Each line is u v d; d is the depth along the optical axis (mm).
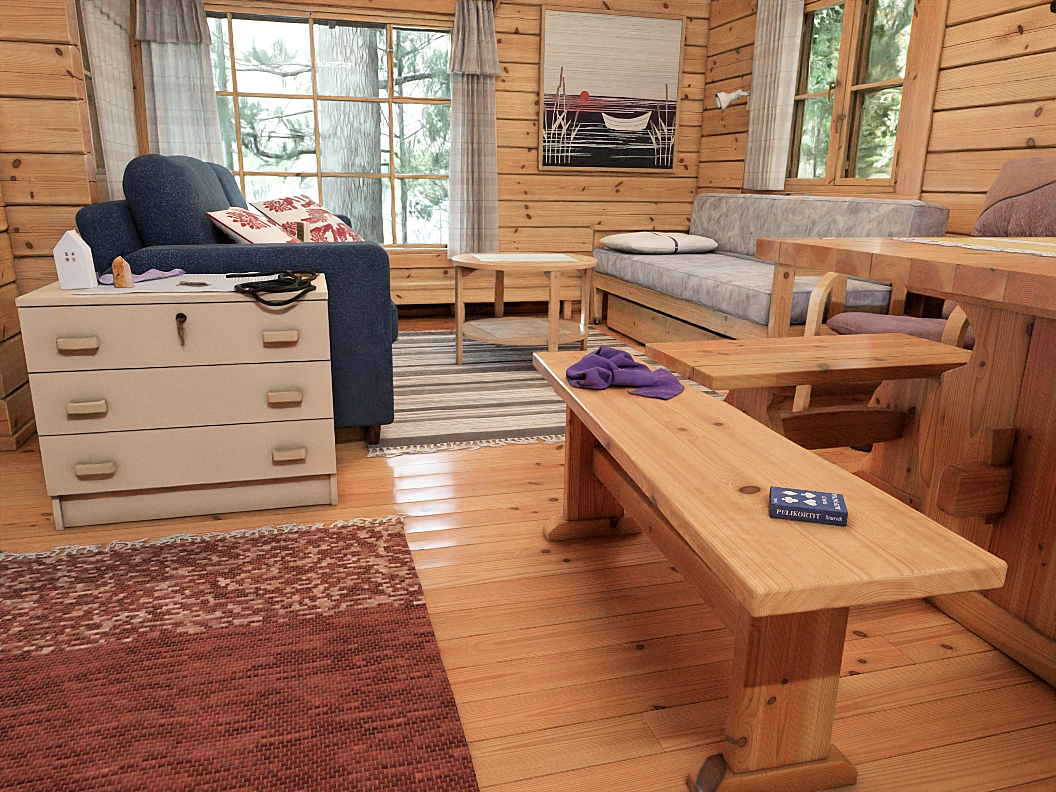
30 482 2178
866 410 2010
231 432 1913
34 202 2499
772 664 1036
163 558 1740
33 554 1758
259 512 2004
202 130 4305
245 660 1376
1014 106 2884
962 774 1144
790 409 3010
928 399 1598
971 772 1148
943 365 1832
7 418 2411
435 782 1104
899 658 1424
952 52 3144
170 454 1888
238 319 1848
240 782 1098
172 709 1247
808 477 1127
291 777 1109
